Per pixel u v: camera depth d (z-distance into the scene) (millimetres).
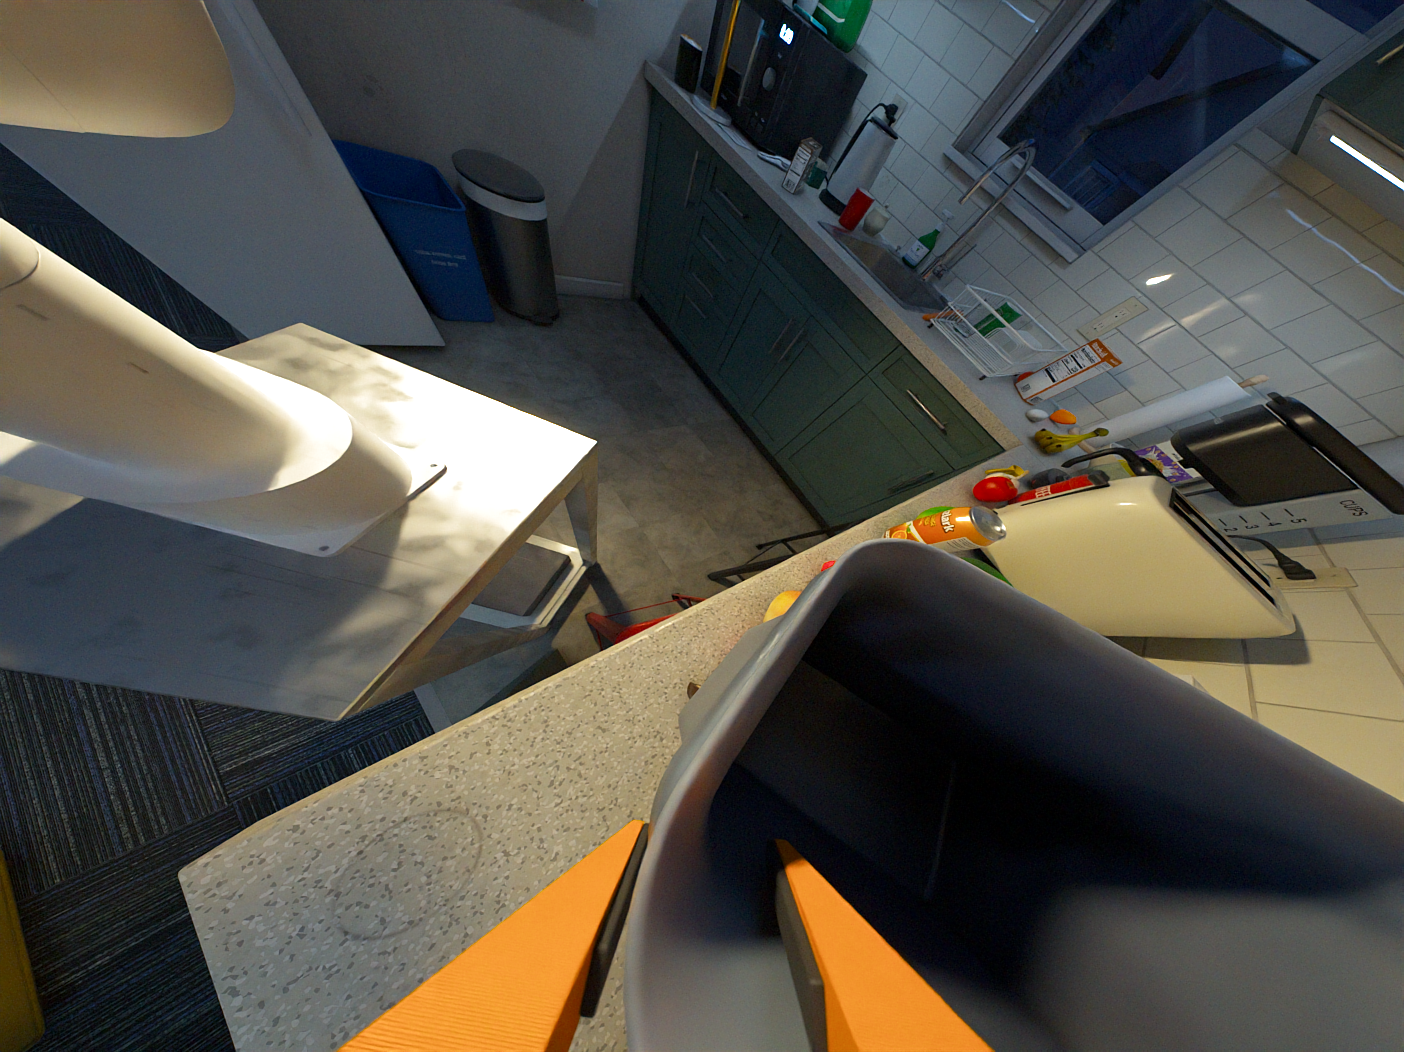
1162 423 841
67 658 160
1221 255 745
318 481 179
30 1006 467
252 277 838
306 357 266
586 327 1620
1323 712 277
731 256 1204
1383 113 471
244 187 702
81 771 588
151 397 123
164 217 697
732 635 276
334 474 184
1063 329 981
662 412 1558
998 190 936
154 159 630
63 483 139
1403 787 218
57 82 74
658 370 1683
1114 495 350
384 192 1072
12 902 495
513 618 829
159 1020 519
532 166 1177
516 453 298
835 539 380
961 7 848
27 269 93
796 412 1328
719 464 1549
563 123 1107
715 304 1373
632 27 978
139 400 121
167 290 986
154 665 169
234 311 887
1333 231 648
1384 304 645
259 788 652
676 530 1294
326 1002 135
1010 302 1039
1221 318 781
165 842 589
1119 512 340
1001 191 932
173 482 151
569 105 1074
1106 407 991
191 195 685
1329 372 716
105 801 584
